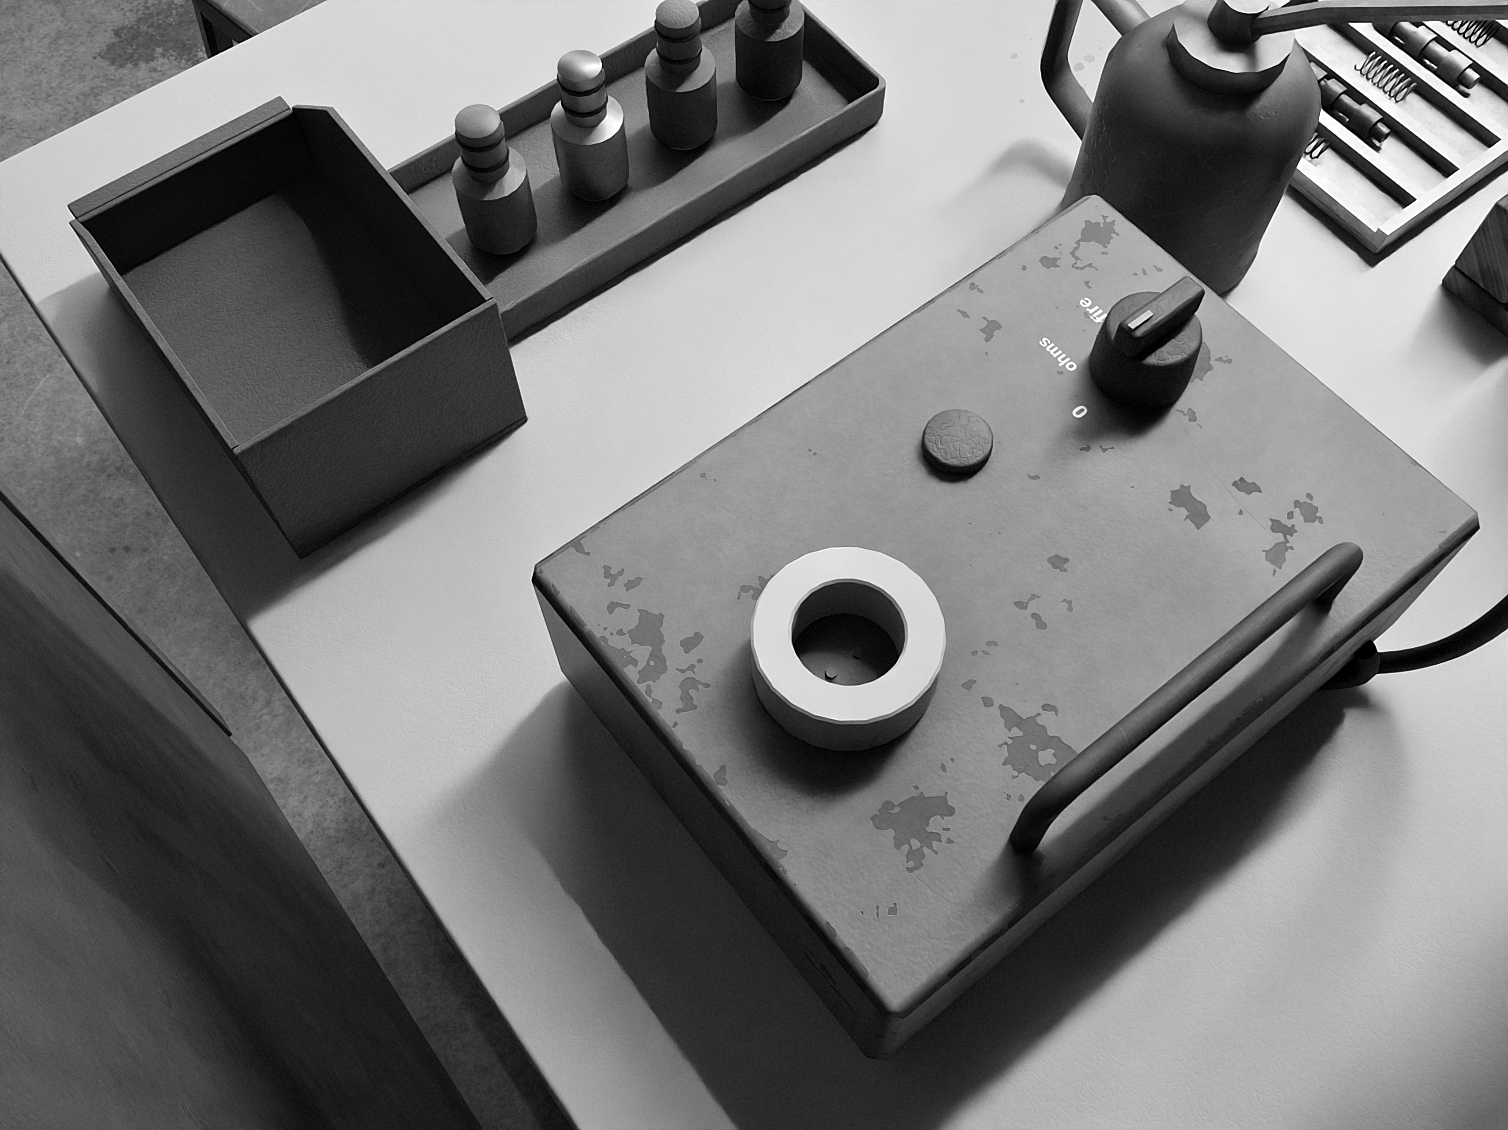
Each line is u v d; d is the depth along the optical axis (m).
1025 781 0.394
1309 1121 0.436
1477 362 0.562
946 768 0.396
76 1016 0.428
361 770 0.487
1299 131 0.508
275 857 1.123
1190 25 0.498
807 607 0.404
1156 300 0.429
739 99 0.622
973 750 0.398
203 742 1.163
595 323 0.571
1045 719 0.402
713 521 0.434
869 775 0.395
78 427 1.609
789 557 0.427
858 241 0.590
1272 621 0.378
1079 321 0.467
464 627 0.511
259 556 0.524
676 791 0.434
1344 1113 0.437
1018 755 0.397
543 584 0.427
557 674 0.503
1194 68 0.496
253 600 0.516
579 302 0.576
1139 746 0.398
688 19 0.552
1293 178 0.598
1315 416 0.448
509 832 0.477
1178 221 0.531
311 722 0.496
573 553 0.429
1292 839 0.475
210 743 1.204
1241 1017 0.450
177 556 1.534
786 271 0.583
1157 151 0.508
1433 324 0.570
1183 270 0.476
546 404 0.554
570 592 0.423
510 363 0.515
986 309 0.469
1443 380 0.558
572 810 0.480
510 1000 0.452
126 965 0.517
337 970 1.041
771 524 0.433
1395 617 0.475
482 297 0.485
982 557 0.426
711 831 0.423
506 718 0.495
